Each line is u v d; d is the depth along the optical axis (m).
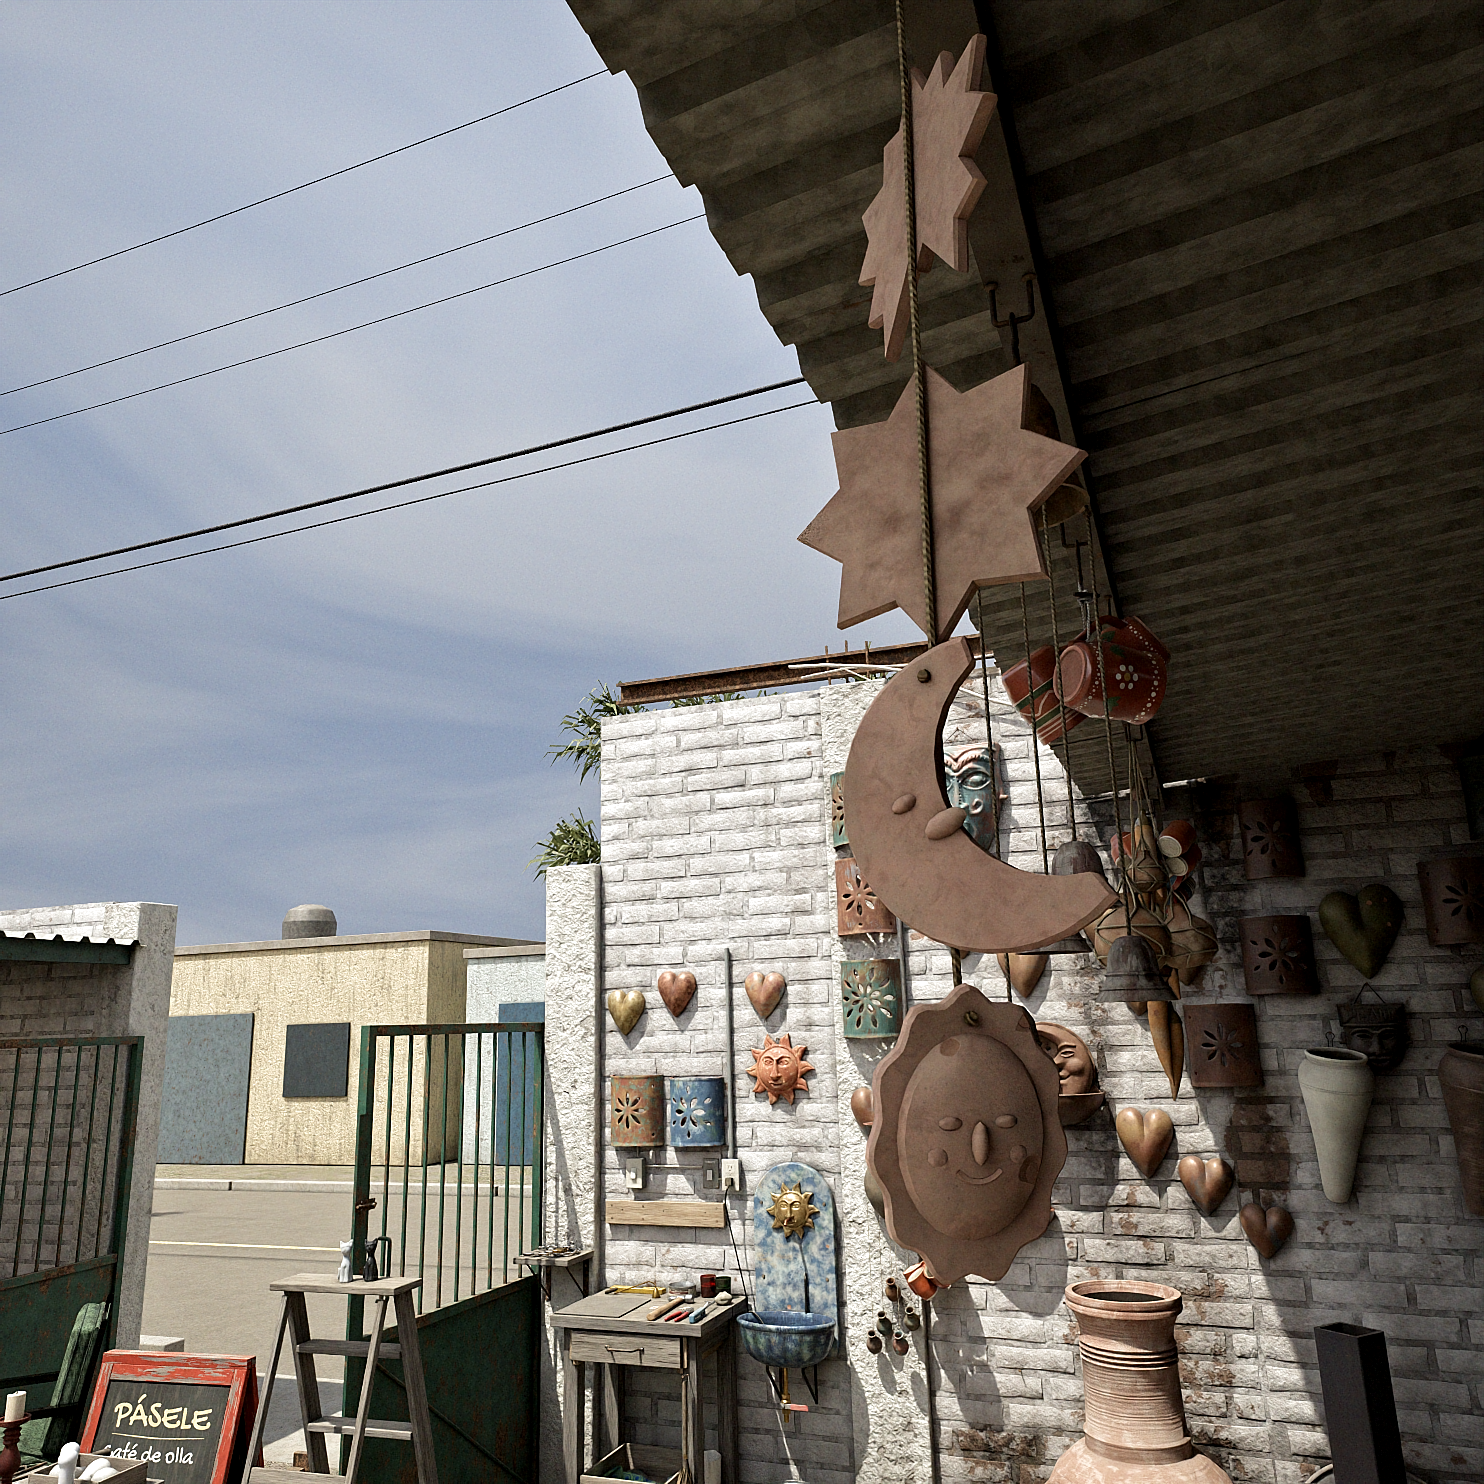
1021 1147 0.548
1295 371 1.603
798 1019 4.832
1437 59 1.105
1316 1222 4.038
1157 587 2.331
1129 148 1.185
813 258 1.289
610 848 5.305
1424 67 1.111
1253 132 1.161
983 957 4.612
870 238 0.730
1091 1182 4.317
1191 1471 3.538
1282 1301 4.031
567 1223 4.967
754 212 1.174
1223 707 3.413
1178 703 3.317
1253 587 2.397
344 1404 3.948
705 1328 4.279
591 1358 4.378
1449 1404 3.812
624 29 0.958
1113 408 1.639
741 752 5.164
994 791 1.049
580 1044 5.110
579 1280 4.898
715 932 5.041
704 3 0.945
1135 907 1.897
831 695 5.019
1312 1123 3.996
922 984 4.677
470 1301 4.556
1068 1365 4.223
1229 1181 4.128
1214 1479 3.550
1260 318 1.472
